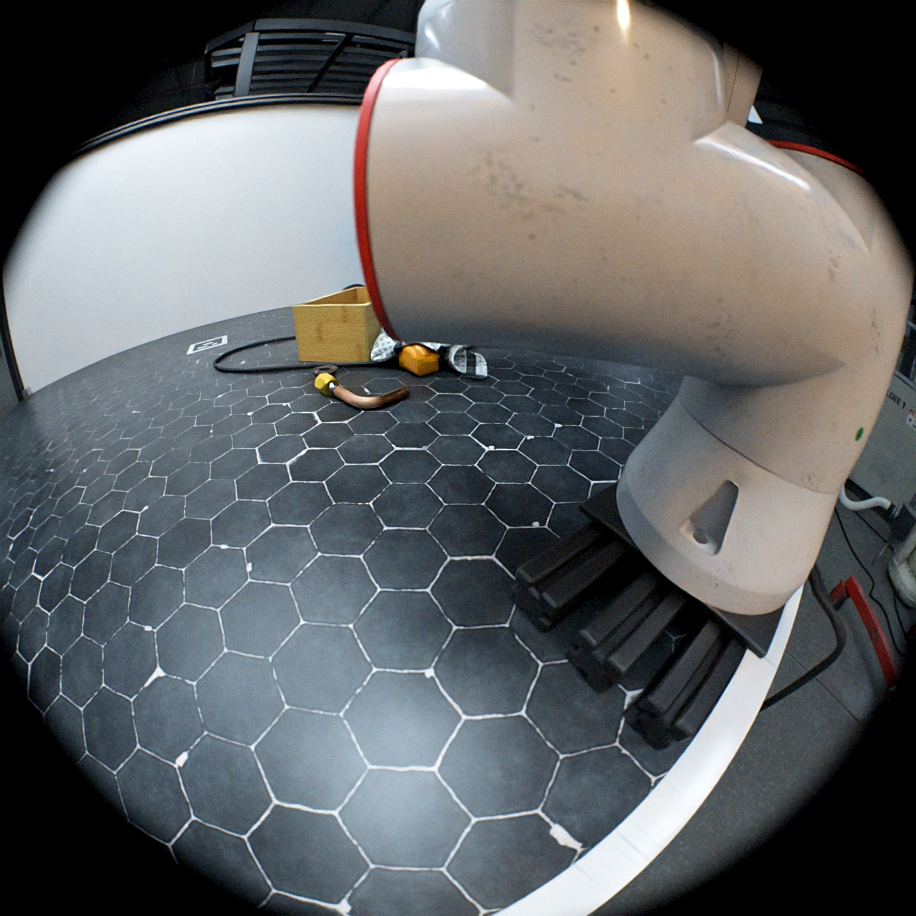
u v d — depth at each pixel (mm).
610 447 323
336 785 94
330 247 933
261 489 246
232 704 114
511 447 313
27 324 385
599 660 128
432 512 238
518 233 69
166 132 405
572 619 171
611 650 131
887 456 1296
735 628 121
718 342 83
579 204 62
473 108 52
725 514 131
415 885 57
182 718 98
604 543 186
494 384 438
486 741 117
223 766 86
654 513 158
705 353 90
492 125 53
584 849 69
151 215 541
